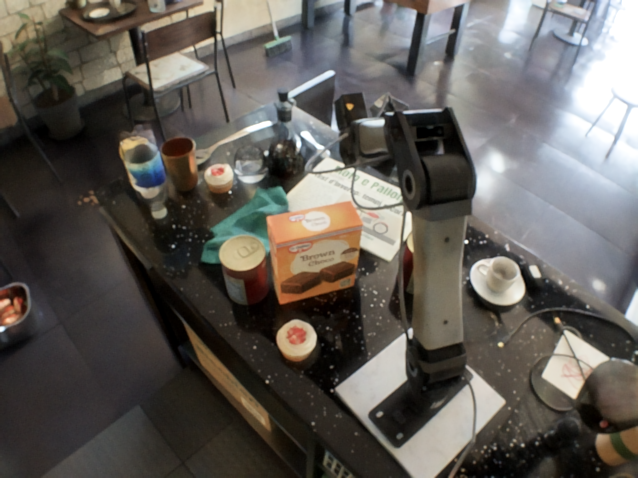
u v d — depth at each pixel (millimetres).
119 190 1010
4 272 1936
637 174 2695
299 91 1531
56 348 1695
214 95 3047
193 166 968
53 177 2411
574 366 747
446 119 540
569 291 863
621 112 3269
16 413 1491
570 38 4239
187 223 947
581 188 2546
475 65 3587
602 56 4072
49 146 2613
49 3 2344
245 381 1152
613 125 3107
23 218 2182
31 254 2020
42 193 2317
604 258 2163
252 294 793
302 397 700
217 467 1437
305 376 725
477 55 3735
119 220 945
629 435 556
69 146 2614
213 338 1234
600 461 627
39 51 2478
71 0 2338
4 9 2154
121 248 1119
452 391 690
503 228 2276
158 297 1380
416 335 605
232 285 775
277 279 770
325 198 1008
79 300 1862
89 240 2100
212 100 3000
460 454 643
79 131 2695
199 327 1255
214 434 1516
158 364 1686
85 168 2471
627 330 795
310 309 815
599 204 2455
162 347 1738
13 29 2266
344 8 4171
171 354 1719
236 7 3420
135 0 2410
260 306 814
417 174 491
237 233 906
